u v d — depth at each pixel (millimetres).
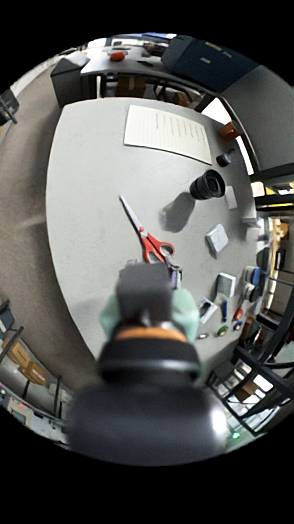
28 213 755
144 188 291
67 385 999
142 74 159
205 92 246
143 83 471
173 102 754
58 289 927
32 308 839
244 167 395
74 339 1008
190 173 321
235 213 391
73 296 272
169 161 299
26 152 593
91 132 223
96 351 305
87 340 293
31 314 834
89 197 257
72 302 272
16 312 757
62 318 956
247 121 276
